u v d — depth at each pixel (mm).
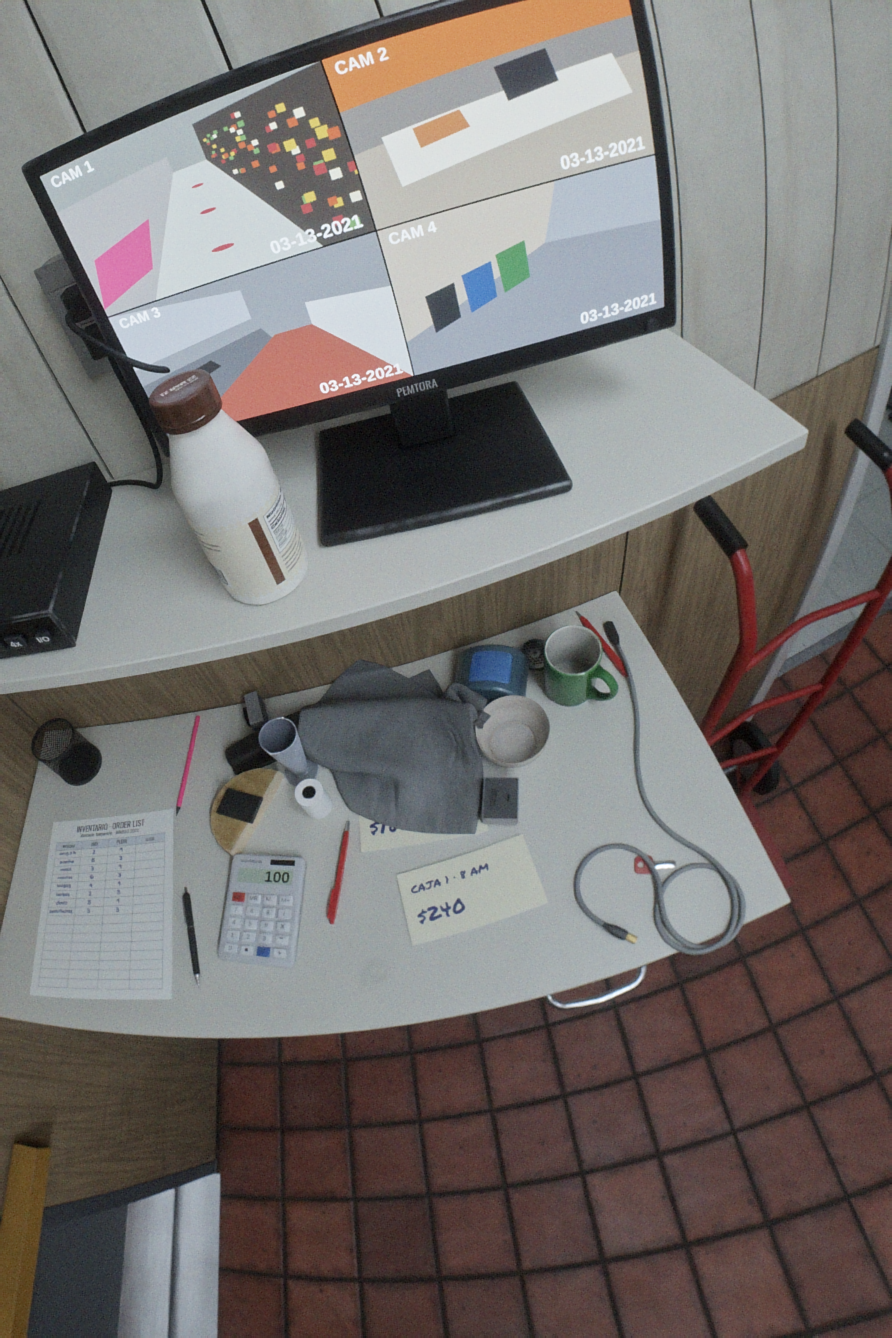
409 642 786
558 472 378
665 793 469
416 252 365
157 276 407
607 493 353
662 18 386
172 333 428
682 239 488
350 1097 722
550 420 441
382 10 417
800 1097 341
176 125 349
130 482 620
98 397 602
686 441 351
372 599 375
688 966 658
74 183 380
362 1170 572
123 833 721
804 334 523
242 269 393
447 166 332
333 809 654
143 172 369
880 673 864
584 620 717
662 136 290
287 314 405
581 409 434
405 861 555
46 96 461
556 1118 532
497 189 333
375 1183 541
